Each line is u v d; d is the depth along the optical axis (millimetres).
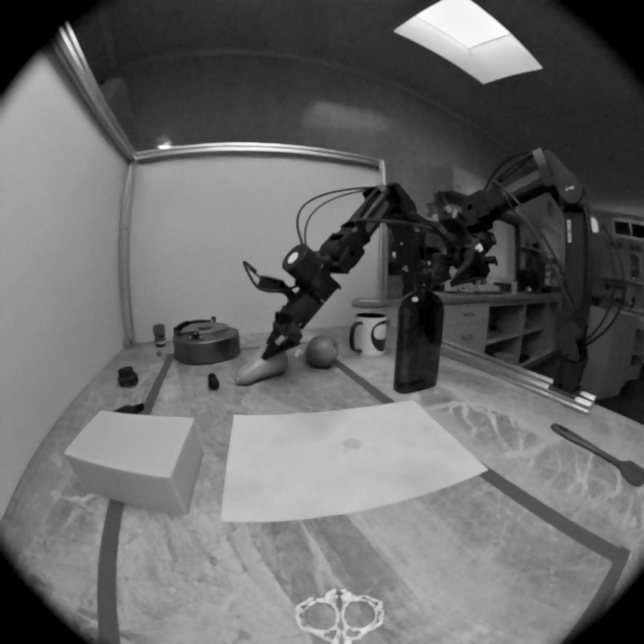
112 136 413
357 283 1033
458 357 646
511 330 2498
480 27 890
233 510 214
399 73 1672
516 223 2904
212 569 138
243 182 809
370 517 214
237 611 99
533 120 1746
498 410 391
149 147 1269
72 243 365
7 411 126
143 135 1216
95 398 382
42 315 264
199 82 1252
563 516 140
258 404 444
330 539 188
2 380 129
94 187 418
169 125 1281
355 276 1025
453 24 1006
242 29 964
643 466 110
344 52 1415
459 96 1851
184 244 782
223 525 193
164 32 669
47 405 247
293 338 494
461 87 1670
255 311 914
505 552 133
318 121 1715
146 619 54
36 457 162
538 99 1303
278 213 876
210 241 813
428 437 343
